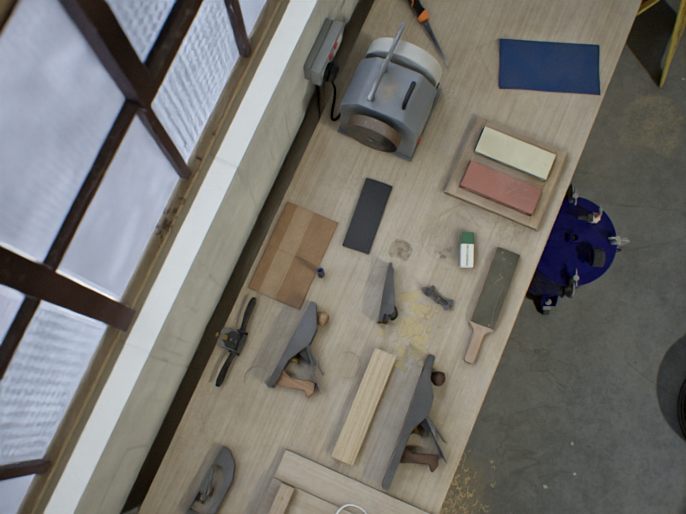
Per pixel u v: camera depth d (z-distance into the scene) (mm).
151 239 1789
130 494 2197
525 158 2260
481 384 2185
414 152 2293
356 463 2148
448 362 2196
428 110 2143
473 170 2254
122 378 1763
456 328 2213
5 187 1098
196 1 1379
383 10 2385
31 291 1203
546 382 3076
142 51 1343
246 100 1880
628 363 3089
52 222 1282
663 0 3363
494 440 3036
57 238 1312
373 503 2112
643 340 3105
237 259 2285
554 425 3046
